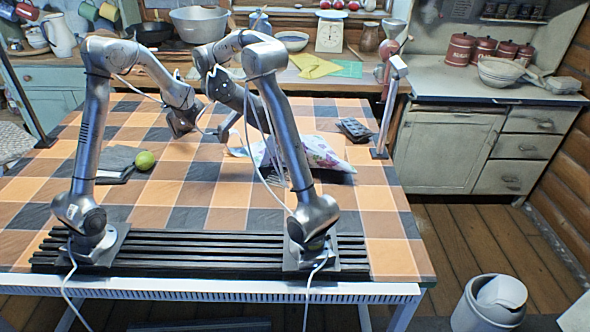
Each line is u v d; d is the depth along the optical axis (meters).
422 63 1.969
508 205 2.212
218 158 1.122
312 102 1.478
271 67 0.606
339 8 1.987
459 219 2.095
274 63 0.610
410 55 2.078
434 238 1.964
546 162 1.925
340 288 0.747
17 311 1.513
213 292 0.736
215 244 0.794
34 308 1.530
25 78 1.824
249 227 0.881
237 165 1.094
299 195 0.691
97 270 0.758
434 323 1.542
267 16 1.849
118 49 0.635
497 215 2.132
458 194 2.100
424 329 1.518
